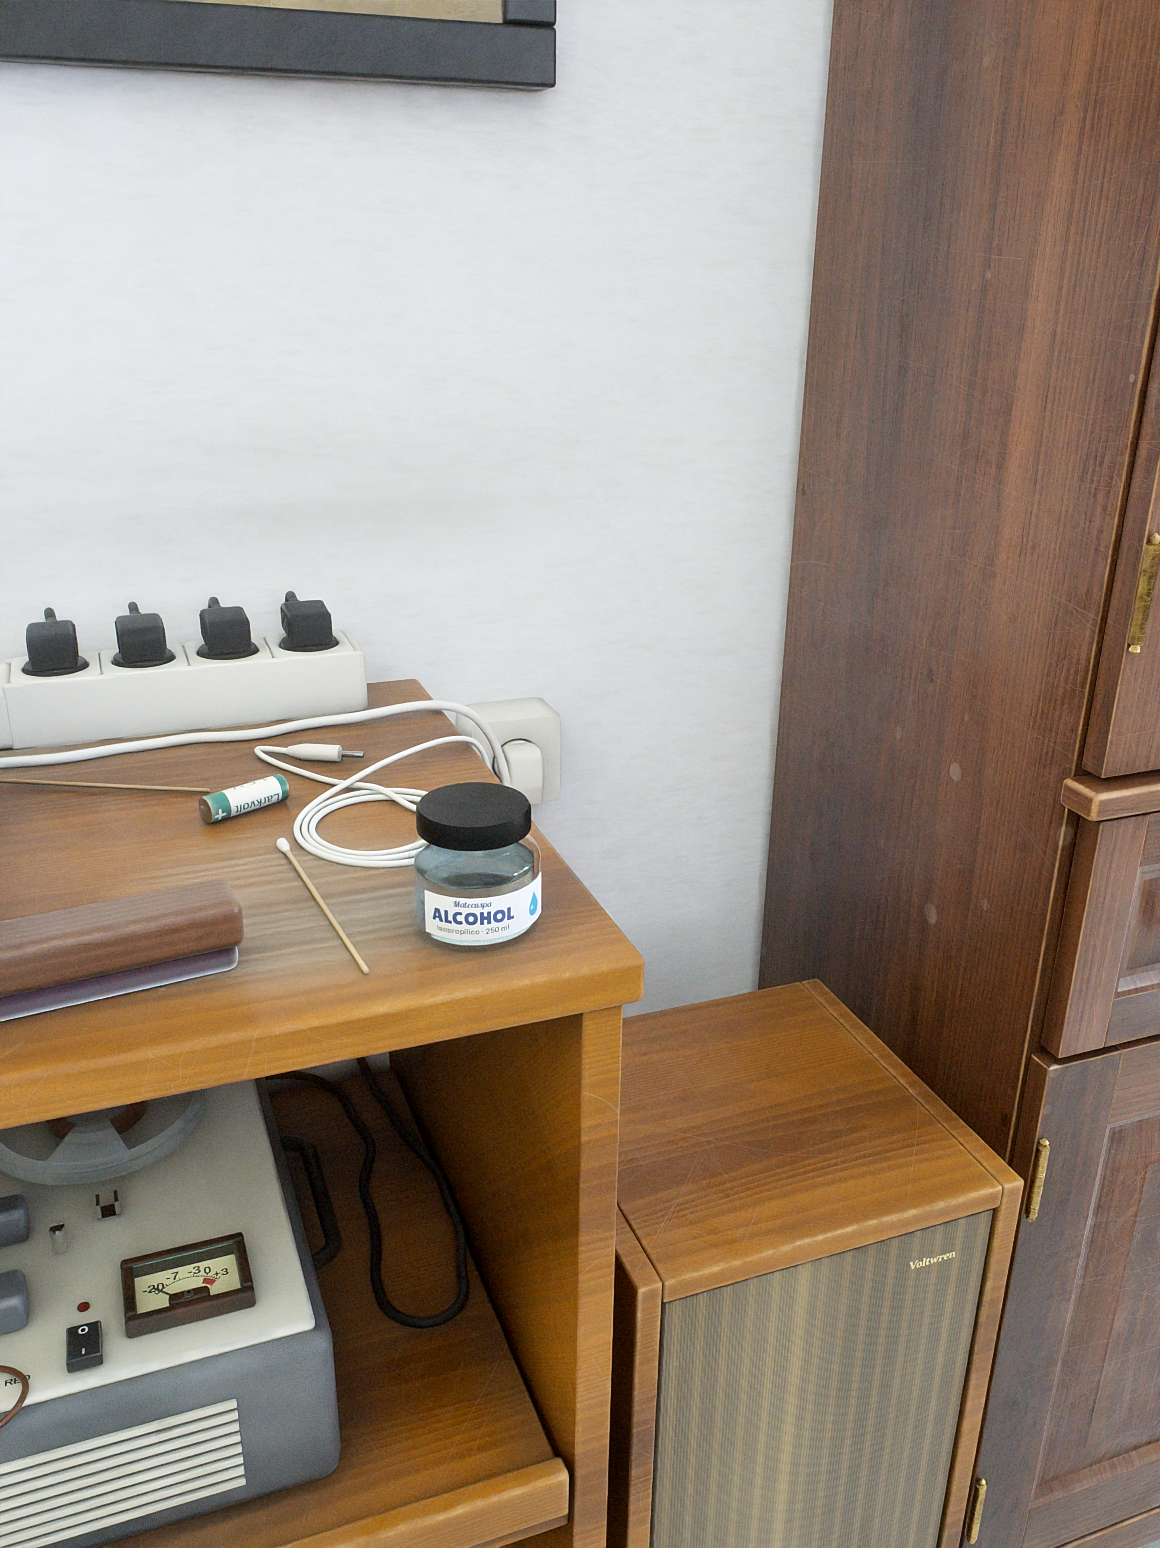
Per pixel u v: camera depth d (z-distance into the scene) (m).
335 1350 0.777
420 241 0.875
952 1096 0.930
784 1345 0.784
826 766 1.037
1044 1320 0.930
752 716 1.110
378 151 0.846
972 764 0.861
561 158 0.888
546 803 1.068
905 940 0.962
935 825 0.909
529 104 0.868
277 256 0.847
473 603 0.982
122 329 0.830
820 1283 0.776
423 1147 0.948
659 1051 0.926
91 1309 0.654
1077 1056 0.846
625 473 0.988
